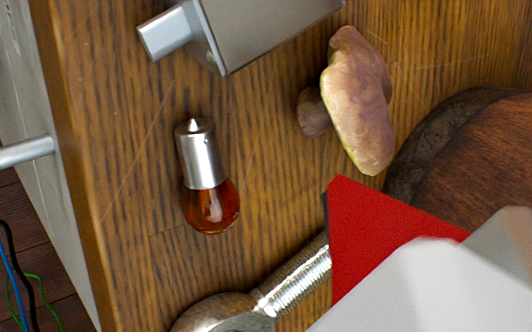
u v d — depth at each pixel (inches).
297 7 8.29
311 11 8.43
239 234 11.12
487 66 12.62
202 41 8.08
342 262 2.75
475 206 10.31
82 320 47.64
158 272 10.56
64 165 10.26
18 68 13.43
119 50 8.54
